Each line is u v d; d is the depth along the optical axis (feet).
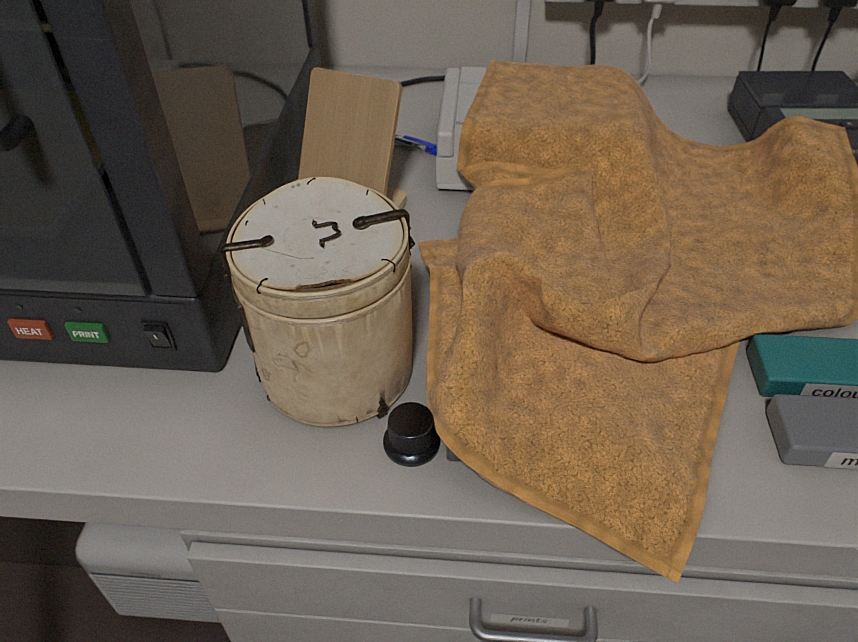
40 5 2.394
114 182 1.285
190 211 1.418
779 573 1.912
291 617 2.228
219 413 1.574
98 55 1.114
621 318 1.525
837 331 1.740
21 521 4.215
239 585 2.092
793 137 2.068
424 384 1.629
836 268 1.817
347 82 1.900
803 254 1.887
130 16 1.143
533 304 1.581
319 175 1.983
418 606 2.093
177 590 3.446
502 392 1.487
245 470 1.467
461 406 1.399
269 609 2.198
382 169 1.921
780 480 1.441
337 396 1.459
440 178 2.133
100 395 1.613
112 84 1.147
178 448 1.508
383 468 1.468
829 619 1.937
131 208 1.324
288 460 1.484
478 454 1.380
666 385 1.593
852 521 1.374
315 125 1.955
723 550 1.384
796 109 2.230
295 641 2.367
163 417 1.567
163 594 3.474
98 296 1.504
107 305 1.514
